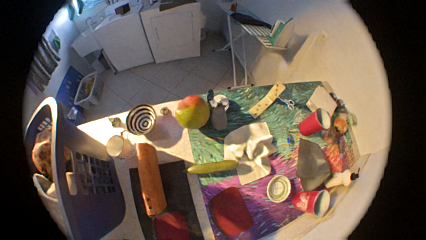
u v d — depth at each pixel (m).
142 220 0.285
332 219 0.176
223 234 0.275
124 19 1.018
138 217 0.288
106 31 1.041
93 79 1.430
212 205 0.318
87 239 0.086
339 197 0.242
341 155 0.370
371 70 0.230
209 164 0.352
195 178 0.363
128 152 0.338
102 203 0.196
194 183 0.356
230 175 0.369
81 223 0.096
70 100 1.161
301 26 0.649
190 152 0.397
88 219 0.122
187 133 0.424
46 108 0.155
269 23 0.985
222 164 0.348
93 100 1.343
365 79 0.299
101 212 0.175
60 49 0.800
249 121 0.451
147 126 0.419
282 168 0.378
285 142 0.420
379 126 0.227
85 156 0.336
